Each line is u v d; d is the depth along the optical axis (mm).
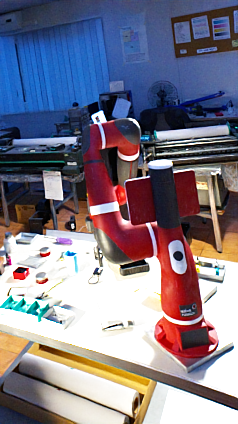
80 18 6850
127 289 1806
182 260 1424
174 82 6195
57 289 1899
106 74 6677
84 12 6796
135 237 1478
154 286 1763
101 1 6611
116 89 5842
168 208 1416
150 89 6404
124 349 1488
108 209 1516
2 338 2885
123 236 1480
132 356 1453
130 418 1862
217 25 5761
